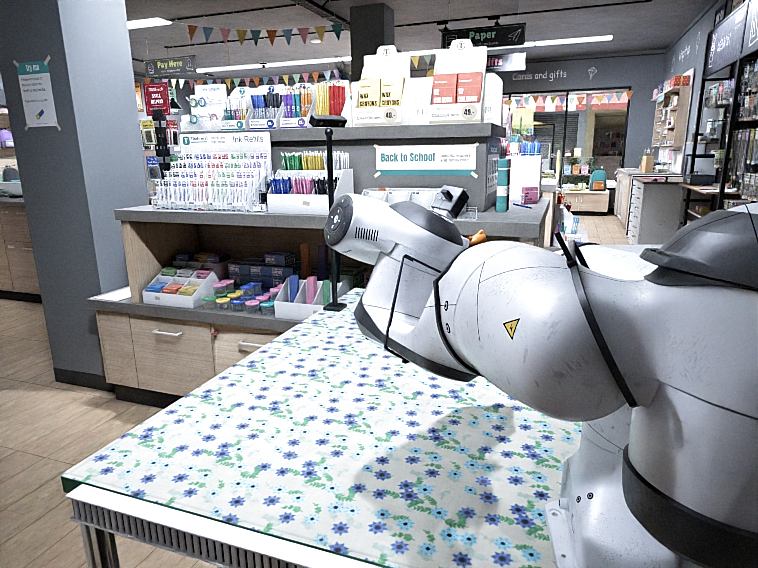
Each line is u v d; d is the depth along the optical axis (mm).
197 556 709
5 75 2537
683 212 5517
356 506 743
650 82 9547
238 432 945
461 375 462
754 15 3645
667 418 292
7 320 4055
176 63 7754
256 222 2112
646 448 308
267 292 2448
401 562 641
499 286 349
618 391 305
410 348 503
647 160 7386
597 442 636
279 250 2666
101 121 2587
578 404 306
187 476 818
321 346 1358
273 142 2311
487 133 1961
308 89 2234
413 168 2120
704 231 284
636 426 320
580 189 9795
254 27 7297
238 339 2313
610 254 566
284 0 6025
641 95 9644
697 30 6955
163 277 2524
